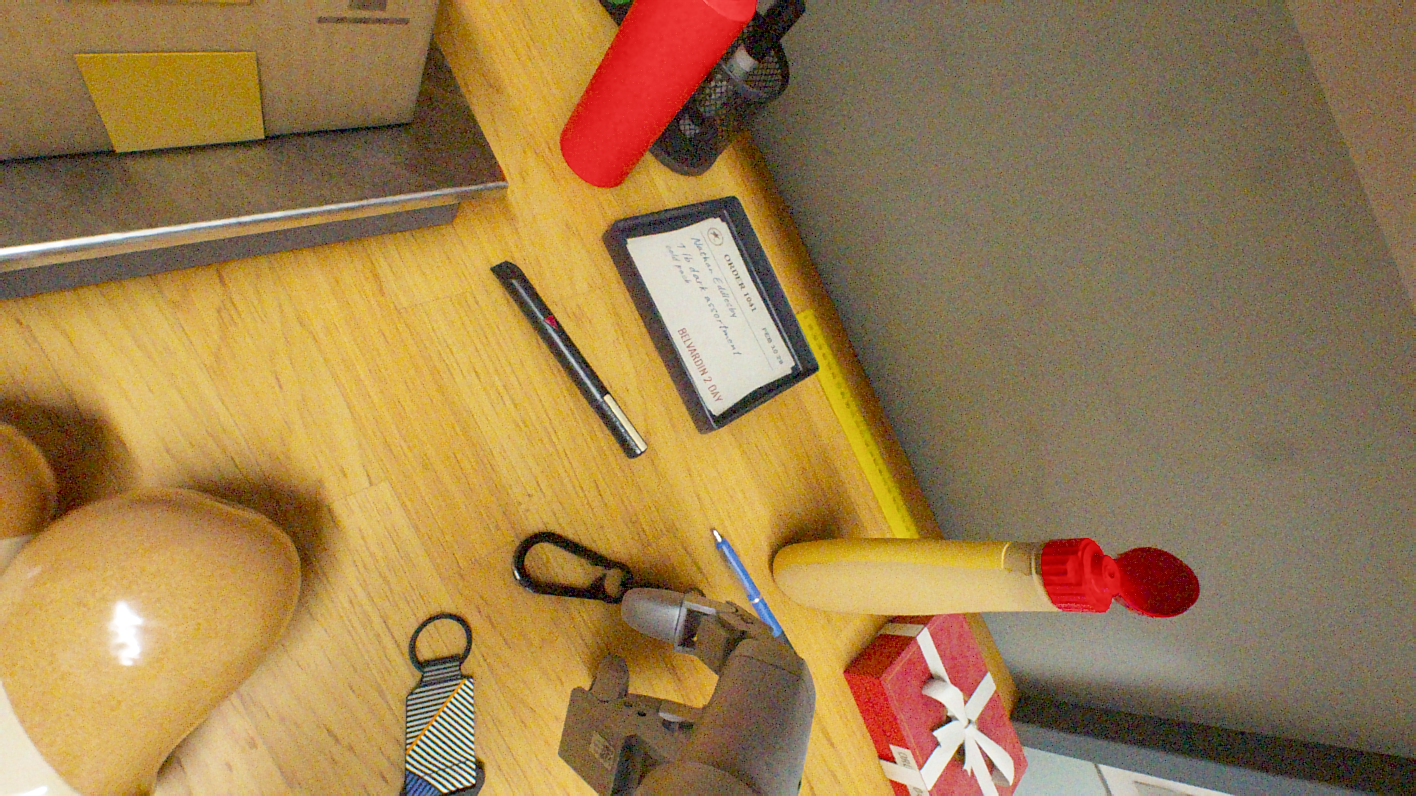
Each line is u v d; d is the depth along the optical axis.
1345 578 0.361
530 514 0.326
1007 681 0.554
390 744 0.263
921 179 0.450
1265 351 0.346
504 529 0.315
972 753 0.432
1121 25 0.335
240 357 0.265
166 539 0.180
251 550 0.197
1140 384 0.399
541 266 0.368
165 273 0.257
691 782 0.157
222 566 0.187
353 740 0.256
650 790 0.156
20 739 0.162
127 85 0.185
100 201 0.202
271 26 0.192
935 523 0.548
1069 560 0.263
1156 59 0.331
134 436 0.238
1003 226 0.422
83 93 0.182
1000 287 0.440
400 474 0.292
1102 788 0.552
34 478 0.187
